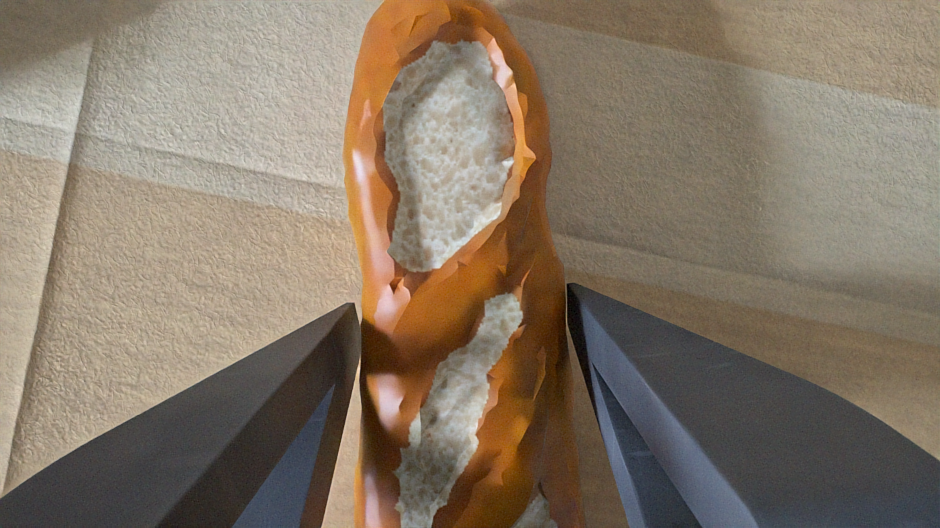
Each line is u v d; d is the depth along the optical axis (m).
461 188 0.116
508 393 0.112
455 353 0.113
